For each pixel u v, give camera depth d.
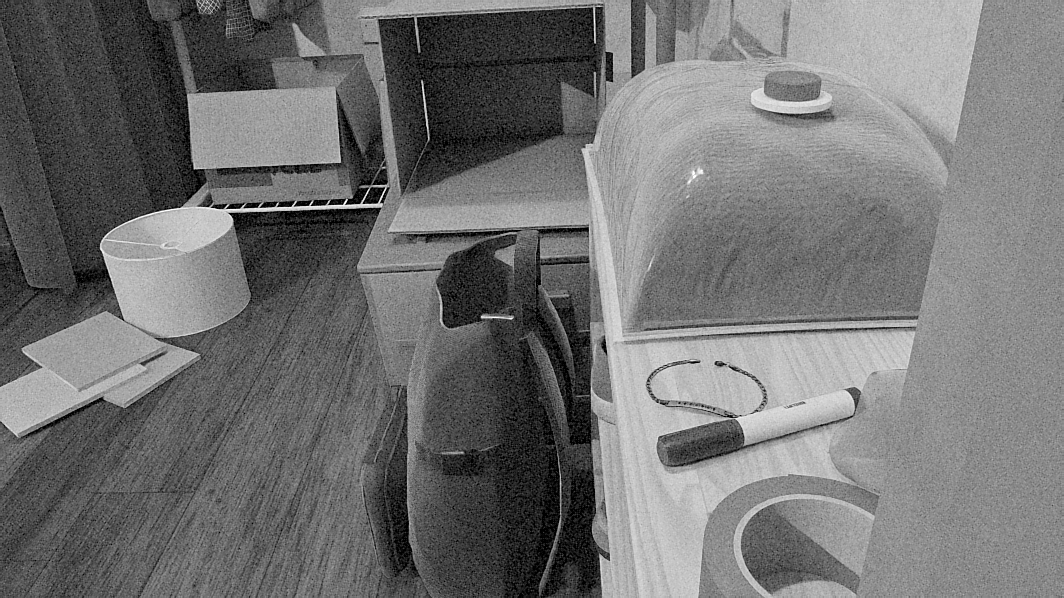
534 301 0.841
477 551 0.880
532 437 0.895
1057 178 0.076
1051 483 0.095
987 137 0.086
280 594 1.004
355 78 1.928
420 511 0.867
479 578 0.898
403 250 1.104
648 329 0.588
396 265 1.069
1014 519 0.097
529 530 0.928
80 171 1.680
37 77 1.565
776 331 0.589
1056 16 0.073
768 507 0.373
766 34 1.319
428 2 1.153
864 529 0.367
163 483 1.194
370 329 1.564
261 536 1.093
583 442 1.242
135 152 1.754
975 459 0.093
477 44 1.378
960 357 0.094
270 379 1.426
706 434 0.468
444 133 1.455
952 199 0.094
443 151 1.399
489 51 1.383
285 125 1.770
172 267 1.504
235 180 1.856
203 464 1.230
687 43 2.106
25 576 1.041
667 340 0.590
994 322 0.086
